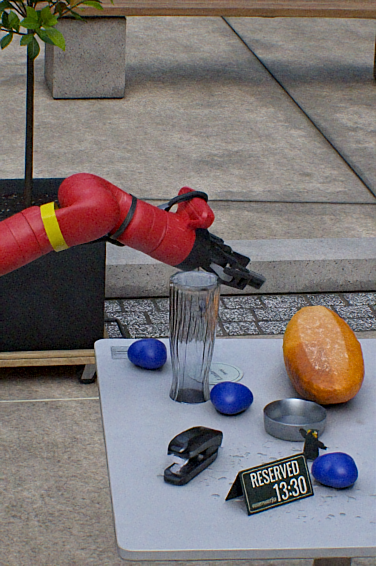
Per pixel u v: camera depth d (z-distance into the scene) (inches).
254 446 100.84
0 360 175.97
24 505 154.12
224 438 101.74
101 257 175.12
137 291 204.46
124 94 301.21
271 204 243.05
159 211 96.75
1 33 347.19
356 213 240.69
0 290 174.43
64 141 270.44
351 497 94.95
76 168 256.37
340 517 92.69
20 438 167.40
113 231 96.49
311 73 322.99
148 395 107.27
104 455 164.60
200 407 105.85
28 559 144.79
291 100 301.95
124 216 95.96
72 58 293.29
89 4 171.76
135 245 96.39
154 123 283.00
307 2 300.84
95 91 296.15
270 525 91.56
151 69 320.59
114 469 97.27
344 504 94.16
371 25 370.56
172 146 269.98
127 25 359.04
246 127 282.90
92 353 177.61
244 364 112.60
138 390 107.95
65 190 94.61
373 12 298.50
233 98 301.52
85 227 93.33
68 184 94.65
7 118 282.75
